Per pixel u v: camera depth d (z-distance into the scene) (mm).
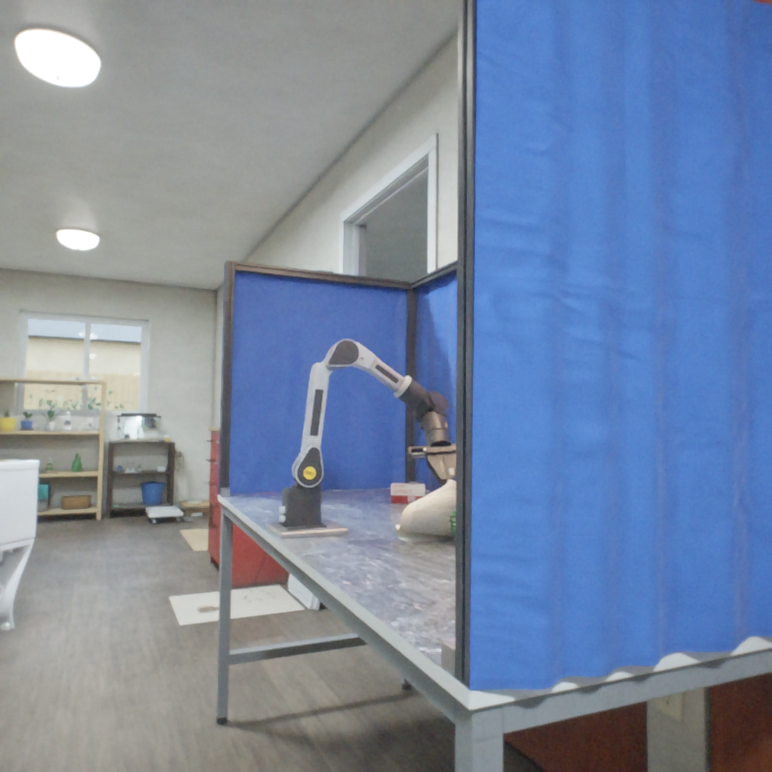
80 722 1951
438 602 843
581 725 1569
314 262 3690
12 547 2804
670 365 683
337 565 1052
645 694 665
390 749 1813
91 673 2327
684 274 698
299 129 3031
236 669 2381
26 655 2495
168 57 2443
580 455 616
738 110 739
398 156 2676
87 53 2360
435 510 1256
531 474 584
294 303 2172
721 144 716
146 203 4098
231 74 2557
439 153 2345
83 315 6294
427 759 1762
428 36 2289
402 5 2121
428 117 2437
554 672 582
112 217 4392
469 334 590
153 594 3387
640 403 648
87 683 2238
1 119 2968
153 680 2271
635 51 674
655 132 675
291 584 3475
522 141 608
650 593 634
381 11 2153
